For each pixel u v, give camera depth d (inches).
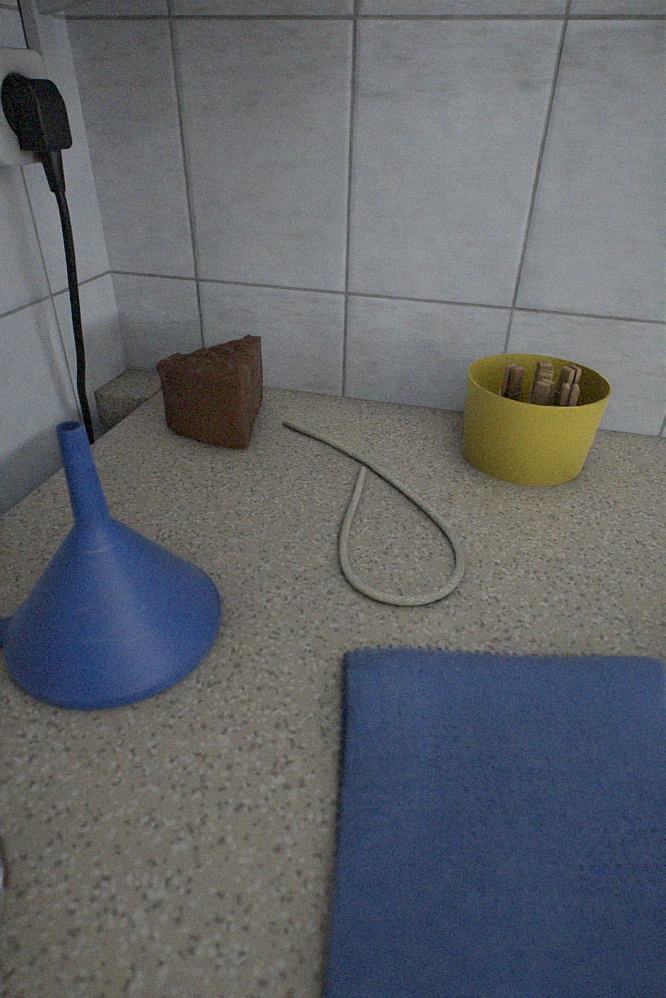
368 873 8.95
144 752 10.90
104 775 10.52
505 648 13.16
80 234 21.89
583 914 8.51
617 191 18.31
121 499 17.63
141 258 23.30
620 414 21.87
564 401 17.83
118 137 21.12
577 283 19.93
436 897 8.63
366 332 22.62
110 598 11.63
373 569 15.26
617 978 7.87
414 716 11.06
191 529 16.49
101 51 19.81
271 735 11.25
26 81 15.17
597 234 19.04
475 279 20.66
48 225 20.28
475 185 19.16
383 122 18.88
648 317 19.94
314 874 9.25
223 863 9.36
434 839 9.33
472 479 18.98
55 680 11.54
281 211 21.07
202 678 12.30
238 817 9.96
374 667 11.46
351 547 15.99
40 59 16.32
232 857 9.43
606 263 19.41
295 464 19.52
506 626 13.71
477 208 19.50
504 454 18.41
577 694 11.40
